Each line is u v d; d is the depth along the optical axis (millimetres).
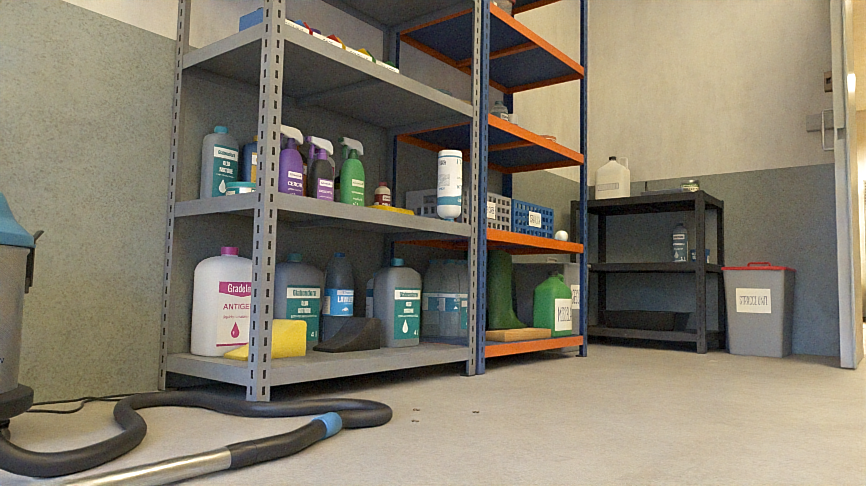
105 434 1182
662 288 3667
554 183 3616
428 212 2417
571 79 2978
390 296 2030
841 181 2596
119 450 1011
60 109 1517
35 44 1478
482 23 2225
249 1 1968
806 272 3212
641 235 3769
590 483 941
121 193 1628
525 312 3106
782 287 2962
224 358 1622
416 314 2106
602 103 3993
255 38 1518
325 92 1999
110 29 1619
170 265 1687
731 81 3512
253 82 1930
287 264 1876
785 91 3336
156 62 1716
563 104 3746
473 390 1799
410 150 2579
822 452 1160
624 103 3900
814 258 3194
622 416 1462
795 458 1113
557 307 2661
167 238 1708
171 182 1716
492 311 2622
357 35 2352
